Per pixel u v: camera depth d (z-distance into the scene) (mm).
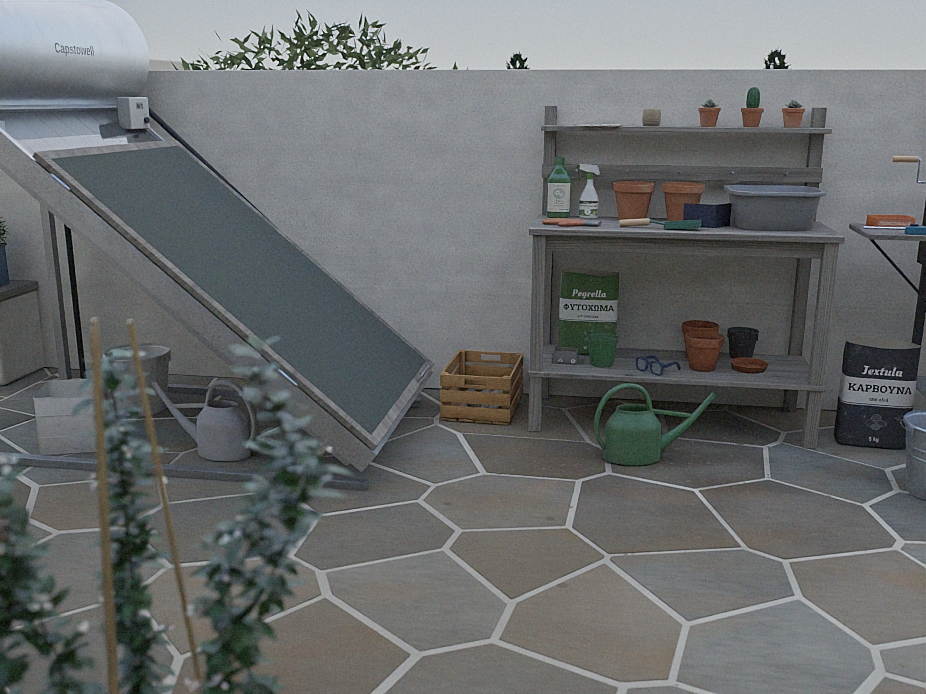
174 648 2281
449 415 3879
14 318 4377
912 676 2170
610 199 3979
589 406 4088
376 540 2838
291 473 1033
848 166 3785
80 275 4492
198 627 2363
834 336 3969
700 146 3862
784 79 3741
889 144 3738
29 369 4510
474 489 3214
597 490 3206
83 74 3549
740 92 3782
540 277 3605
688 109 3832
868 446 3604
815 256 3437
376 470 3373
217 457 3440
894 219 3439
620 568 2681
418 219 4142
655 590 2550
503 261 4126
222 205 3800
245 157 4202
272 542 1061
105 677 2157
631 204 3737
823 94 3731
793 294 3953
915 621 2401
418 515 3010
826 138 3772
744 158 3845
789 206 3469
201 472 3283
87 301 4522
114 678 1085
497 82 3932
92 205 3058
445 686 2130
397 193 4127
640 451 3405
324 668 2195
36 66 3249
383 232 4184
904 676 2176
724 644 2299
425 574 2635
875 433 3584
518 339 4207
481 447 3600
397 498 3136
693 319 4051
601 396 4211
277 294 3498
